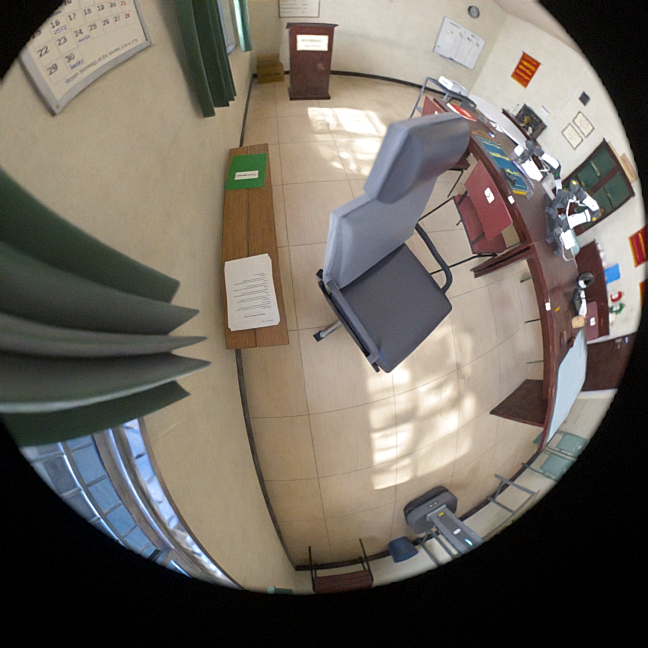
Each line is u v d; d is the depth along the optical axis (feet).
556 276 1.793
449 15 3.458
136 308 0.797
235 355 3.409
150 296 1.197
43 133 0.296
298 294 4.221
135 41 0.670
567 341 1.226
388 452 2.725
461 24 3.681
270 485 2.384
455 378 3.339
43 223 0.323
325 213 4.997
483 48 4.552
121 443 0.613
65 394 0.193
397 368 3.571
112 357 0.702
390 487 2.200
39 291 0.264
